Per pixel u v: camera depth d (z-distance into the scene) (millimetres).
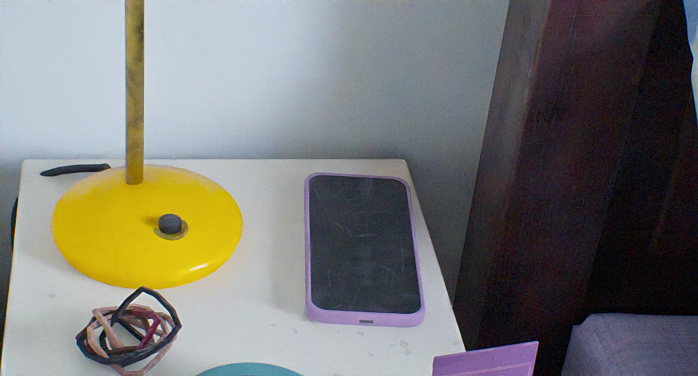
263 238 869
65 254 822
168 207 839
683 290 1028
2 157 946
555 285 963
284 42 923
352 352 788
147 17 898
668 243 985
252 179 923
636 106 920
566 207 921
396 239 866
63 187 895
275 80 940
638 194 966
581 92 867
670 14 881
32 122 933
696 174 950
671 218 971
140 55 802
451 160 1003
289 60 932
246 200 902
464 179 1015
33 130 937
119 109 936
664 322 949
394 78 953
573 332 973
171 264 814
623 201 968
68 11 887
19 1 878
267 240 868
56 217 843
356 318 802
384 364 782
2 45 895
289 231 878
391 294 820
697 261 1013
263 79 938
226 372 749
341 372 773
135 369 760
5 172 954
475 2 926
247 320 802
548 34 837
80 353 767
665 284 1022
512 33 894
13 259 831
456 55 949
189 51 917
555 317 981
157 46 911
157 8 895
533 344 635
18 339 772
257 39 919
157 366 763
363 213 886
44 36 896
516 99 885
